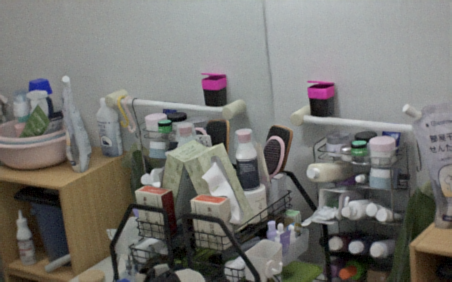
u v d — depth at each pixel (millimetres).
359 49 2845
